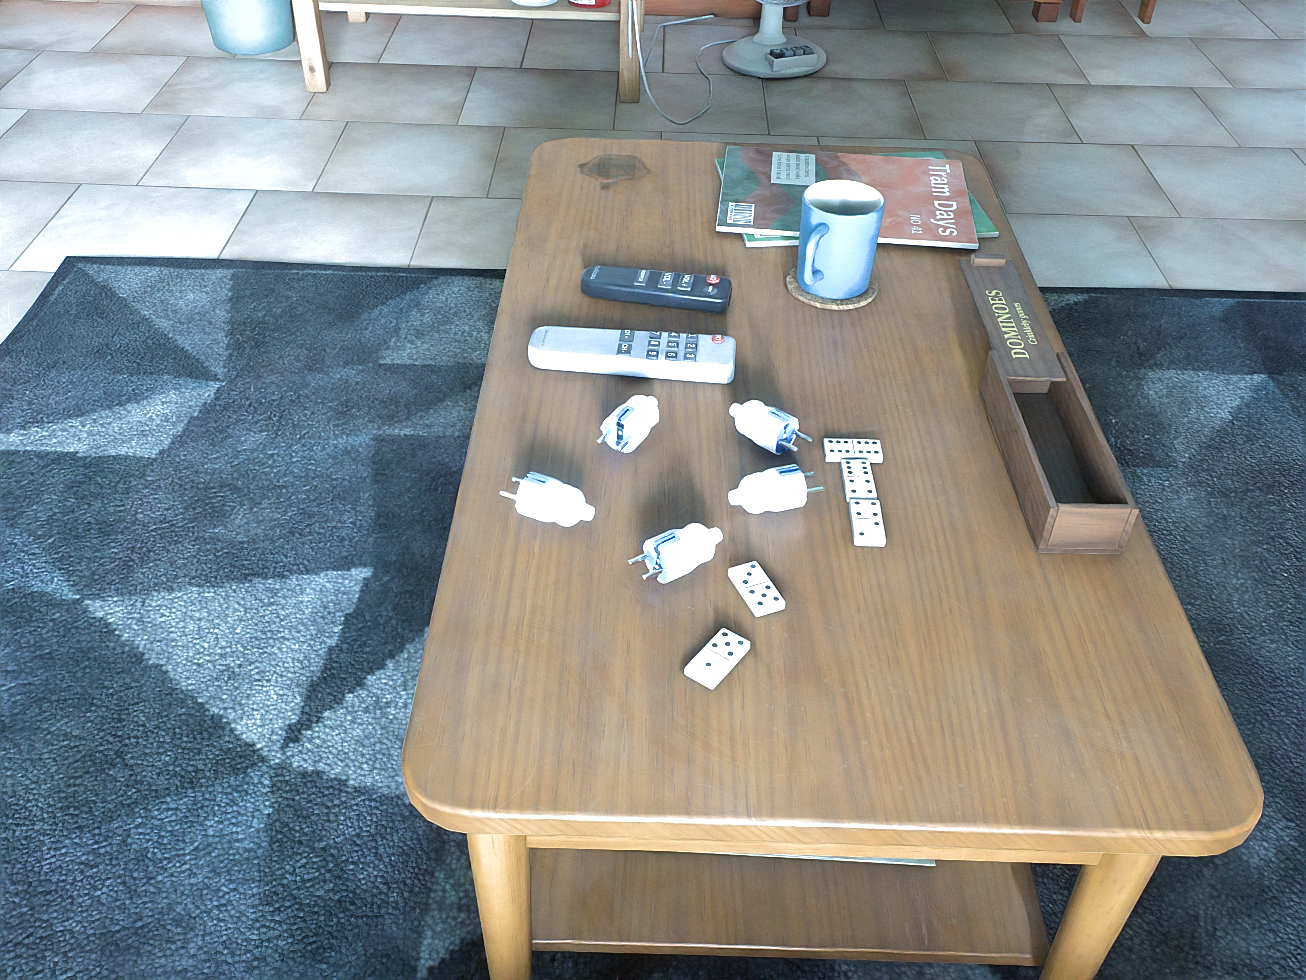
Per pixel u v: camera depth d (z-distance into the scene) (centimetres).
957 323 118.8
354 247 214.3
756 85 276.7
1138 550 93.8
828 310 120.0
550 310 118.7
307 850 119.8
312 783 125.9
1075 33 307.6
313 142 247.0
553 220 133.1
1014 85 280.1
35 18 295.9
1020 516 96.6
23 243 211.9
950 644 85.7
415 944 112.5
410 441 170.9
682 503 96.7
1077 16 312.4
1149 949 114.2
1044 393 109.0
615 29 302.2
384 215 223.7
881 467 101.0
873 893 101.2
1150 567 92.4
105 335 189.4
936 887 101.8
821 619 87.2
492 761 76.8
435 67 279.8
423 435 172.0
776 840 75.0
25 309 195.6
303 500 160.5
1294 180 244.3
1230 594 151.3
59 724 131.2
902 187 138.8
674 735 78.8
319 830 121.6
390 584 148.8
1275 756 131.9
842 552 92.8
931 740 79.0
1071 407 103.1
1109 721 80.7
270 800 124.2
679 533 88.8
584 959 111.8
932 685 82.7
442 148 246.5
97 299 197.5
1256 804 75.9
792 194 136.8
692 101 268.6
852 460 100.3
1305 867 121.5
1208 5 326.1
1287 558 156.7
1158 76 286.1
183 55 280.9
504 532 93.5
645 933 97.9
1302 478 169.5
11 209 221.3
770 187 138.0
